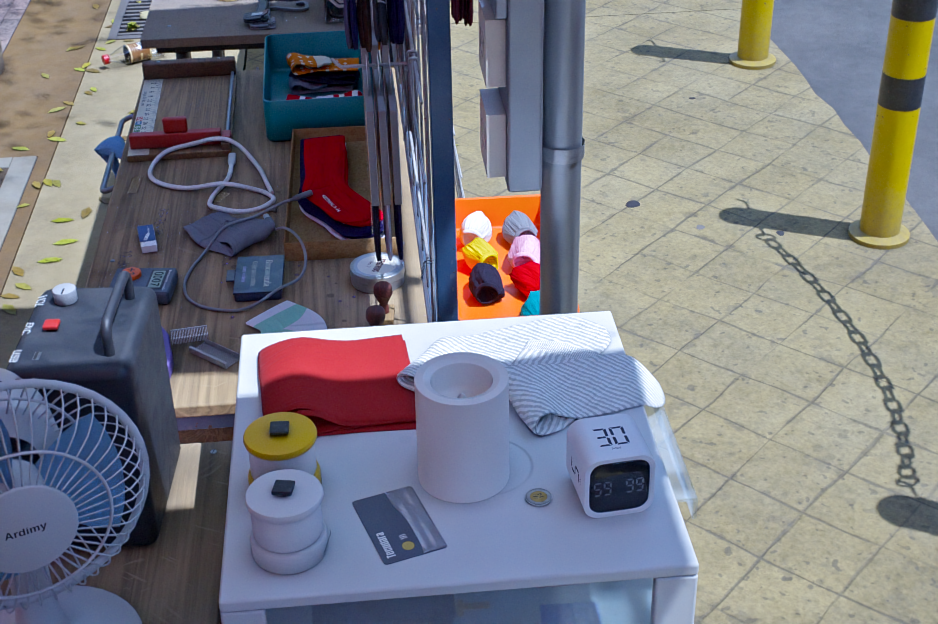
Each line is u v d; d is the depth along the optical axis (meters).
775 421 2.860
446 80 1.519
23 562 1.072
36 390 1.103
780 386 2.966
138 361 1.292
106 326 1.257
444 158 1.568
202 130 2.312
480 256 2.523
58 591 1.151
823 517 2.601
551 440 1.247
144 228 2.071
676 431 2.837
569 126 1.437
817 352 3.075
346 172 2.179
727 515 2.610
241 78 2.600
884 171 3.383
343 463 1.224
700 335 3.143
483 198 2.678
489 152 1.428
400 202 1.719
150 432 1.334
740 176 3.827
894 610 2.391
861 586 2.442
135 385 1.277
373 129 1.665
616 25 4.854
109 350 1.265
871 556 2.507
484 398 1.128
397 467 1.218
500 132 1.418
